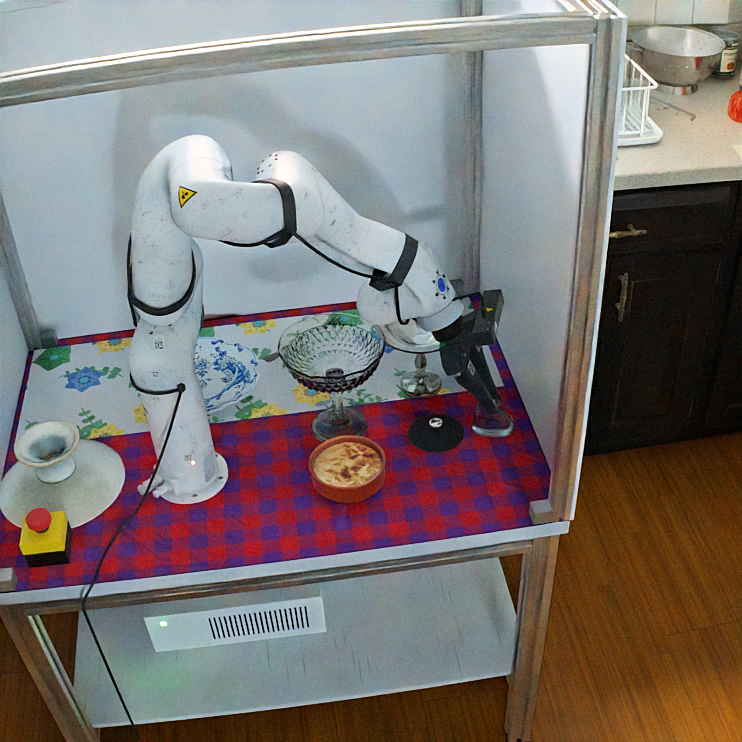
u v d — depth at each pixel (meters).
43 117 1.652
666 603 2.212
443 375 1.786
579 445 1.390
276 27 1.612
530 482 1.561
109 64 0.957
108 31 1.573
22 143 1.676
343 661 1.876
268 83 1.675
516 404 1.713
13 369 1.794
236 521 1.530
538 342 1.556
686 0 2.371
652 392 2.378
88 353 1.902
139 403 1.771
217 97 1.678
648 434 2.467
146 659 1.898
